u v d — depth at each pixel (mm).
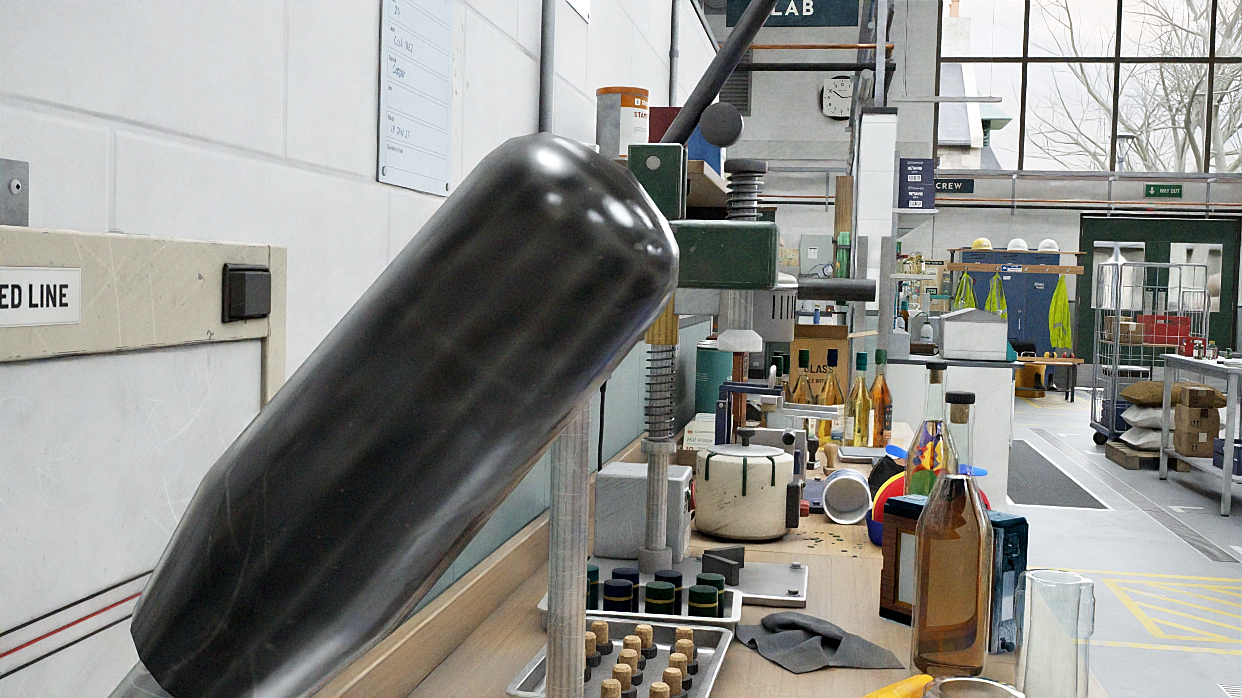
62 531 469
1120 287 9083
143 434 524
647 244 122
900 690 1103
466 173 1378
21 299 433
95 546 491
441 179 1281
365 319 125
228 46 828
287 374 939
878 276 5507
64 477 470
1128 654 4108
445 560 133
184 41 771
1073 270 13296
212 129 811
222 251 578
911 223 6906
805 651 1270
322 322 1001
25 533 447
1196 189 14927
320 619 126
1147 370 9997
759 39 15796
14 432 439
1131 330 9155
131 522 517
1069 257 15233
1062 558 5568
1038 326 14908
